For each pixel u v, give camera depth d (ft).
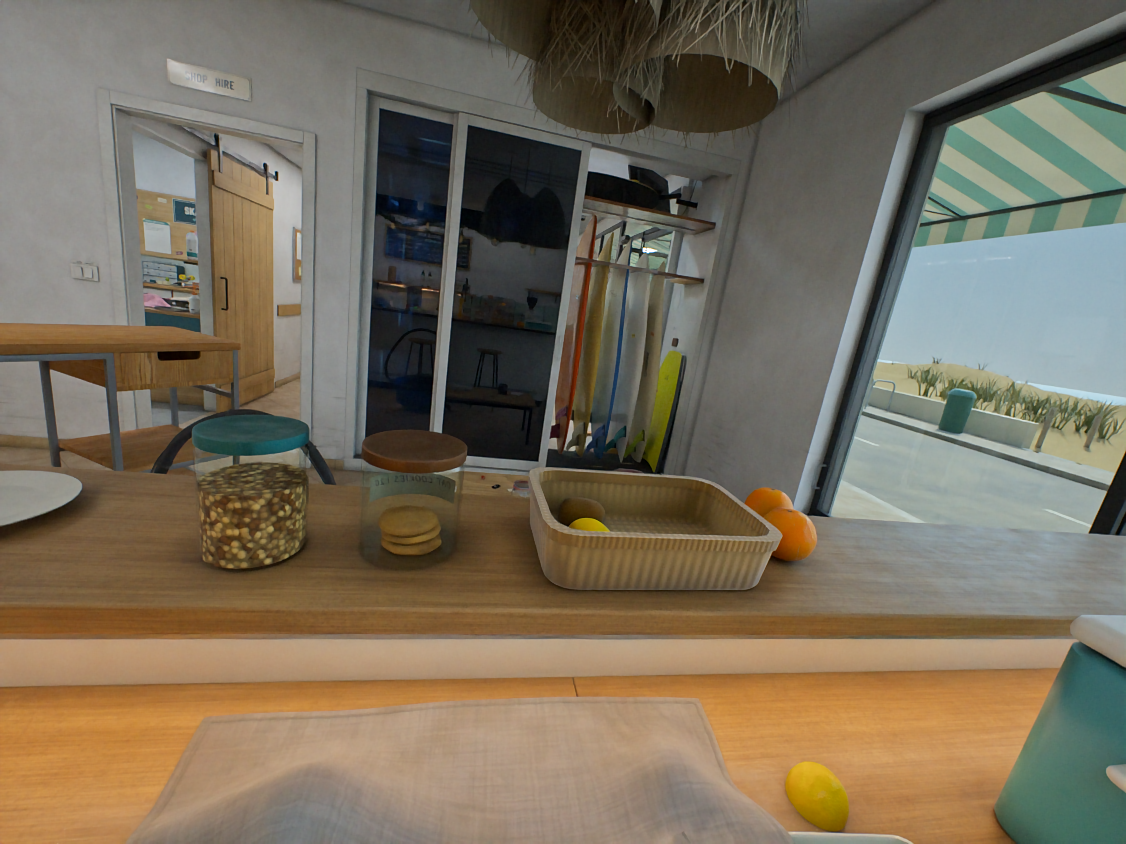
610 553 1.657
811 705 1.973
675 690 1.942
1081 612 2.120
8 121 8.188
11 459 8.973
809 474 8.068
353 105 9.025
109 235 8.838
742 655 2.075
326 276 9.718
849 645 2.179
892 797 1.614
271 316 15.849
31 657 1.522
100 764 1.343
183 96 8.528
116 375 5.704
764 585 1.934
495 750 1.561
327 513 1.975
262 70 8.634
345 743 1.483
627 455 14.460
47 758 1.338
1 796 1.233
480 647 1.820
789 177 9.235
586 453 13.917
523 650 1.859
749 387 9.867
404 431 1.852
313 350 10.047
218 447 1.396
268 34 8.512
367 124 9.285
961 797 1.654
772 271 9.477
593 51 4.118
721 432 10.794
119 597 1.332
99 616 1.301
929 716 2.013
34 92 8.149
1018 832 1.507
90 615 1.296
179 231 20.153
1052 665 2.491
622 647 1.944
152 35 8.230
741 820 1.354
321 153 9.137
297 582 1.511
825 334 7.836
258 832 1.074
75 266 8.855
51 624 1.284
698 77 4.935
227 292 12.725
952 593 2.113
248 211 13.683
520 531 2.075
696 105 5.004
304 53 8.679
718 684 2.011
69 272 8.915
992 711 2.101
